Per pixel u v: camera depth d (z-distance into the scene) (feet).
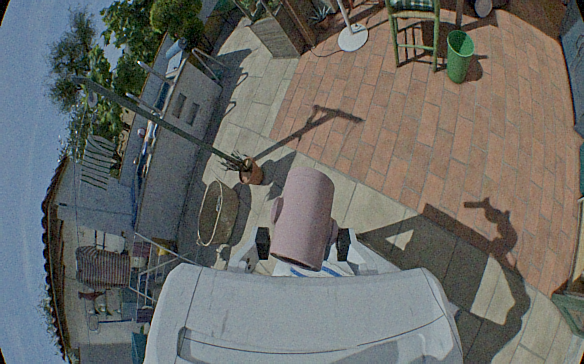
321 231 0.464
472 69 2.858
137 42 9.625
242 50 9.152
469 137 2.856
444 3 3.365
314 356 0.257
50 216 3.396
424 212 3.299
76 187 5.806
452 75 3.046
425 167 3.430
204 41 11.866
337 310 0.306
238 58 9.177
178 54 7.979
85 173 3.034
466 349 2.084
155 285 4.438
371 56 4.653
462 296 2.454
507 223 2.060
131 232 7.487
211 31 11.961
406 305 0.291
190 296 0.320
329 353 0.259
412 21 3.997
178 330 0.266
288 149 5.752
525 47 1.655
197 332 0.277
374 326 0.275
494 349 1.642
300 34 5.429
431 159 3.370
